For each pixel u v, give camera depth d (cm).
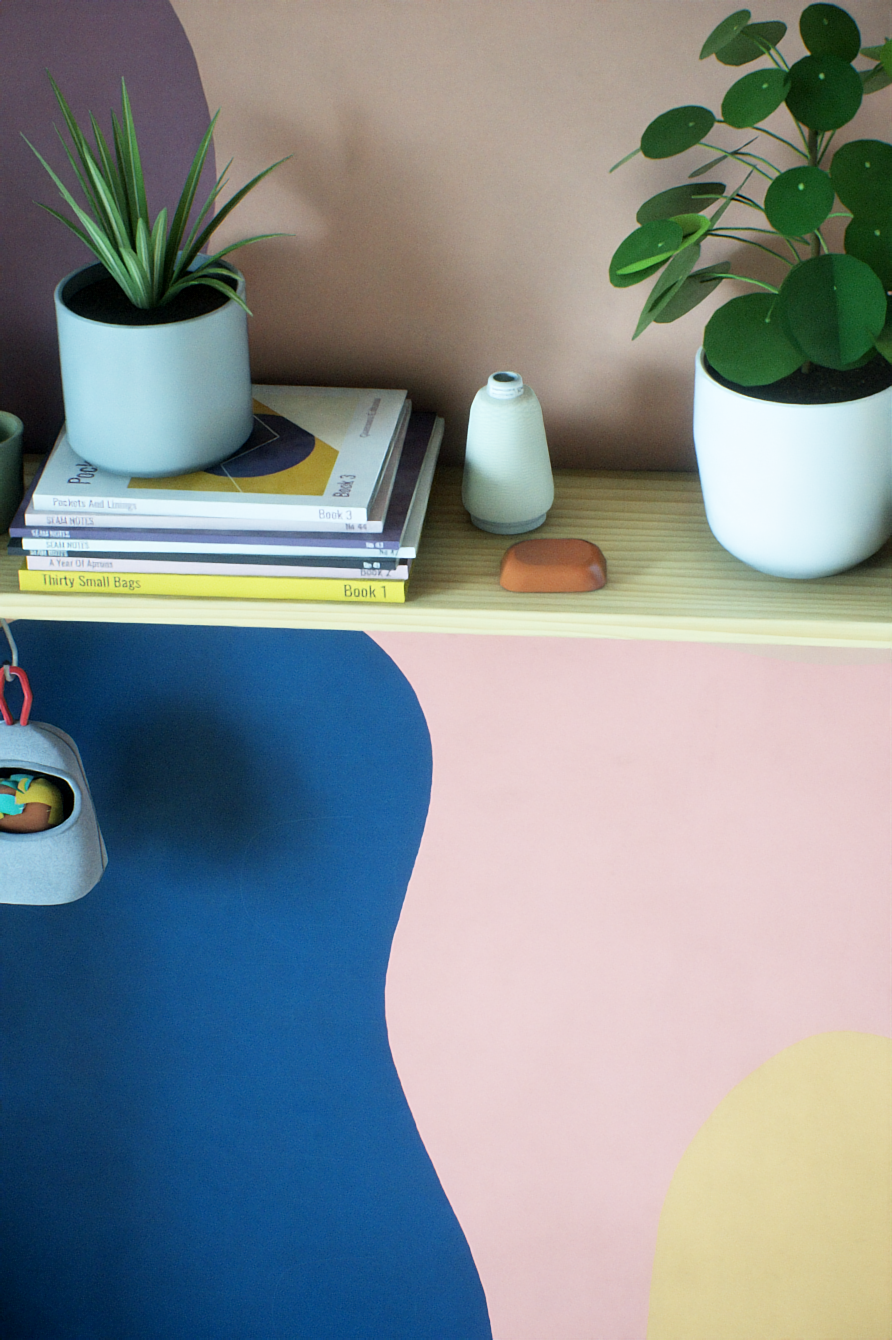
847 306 231.1
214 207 258.3
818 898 281.8
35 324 264.8
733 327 234.5
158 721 280.9
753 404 241.1
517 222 256.1
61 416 268.4
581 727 276.5
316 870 286.2
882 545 249.4
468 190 255.3
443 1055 293.8
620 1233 301.0
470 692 276.2
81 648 278.4
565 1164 298.0
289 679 277.5
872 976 284.9
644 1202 299.0
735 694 273.4
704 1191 297.7
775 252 254.9
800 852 279.8
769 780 276.9
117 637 277.5
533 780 279.5
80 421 250.3
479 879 284.7
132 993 294.5
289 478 249.8
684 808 279.1
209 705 279.6
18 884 272.9
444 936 287.9
